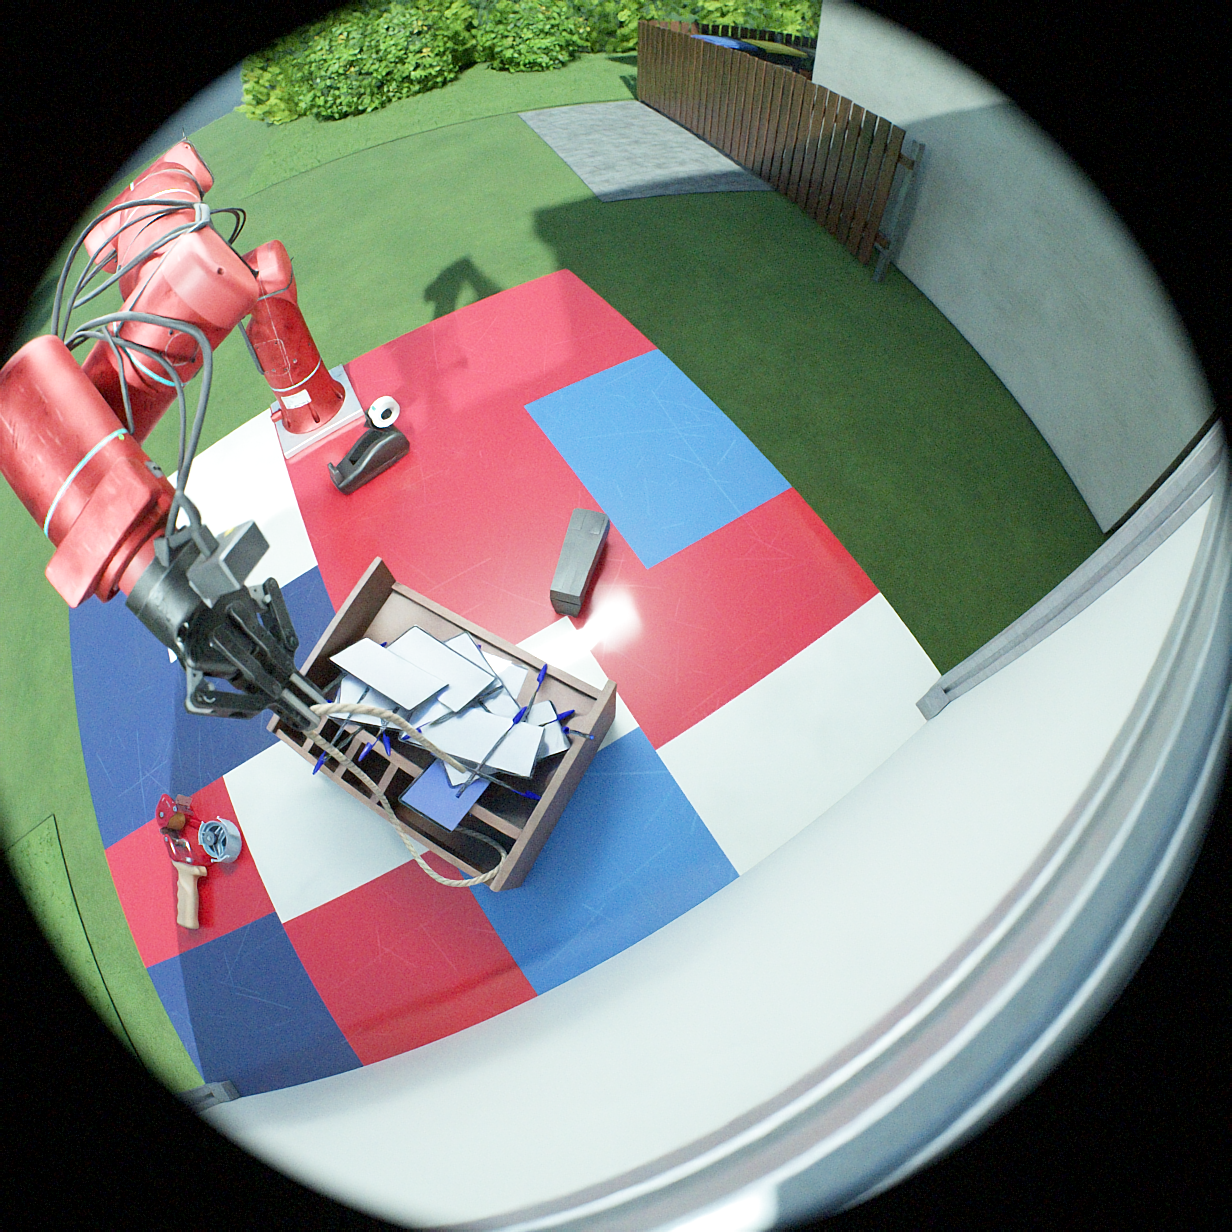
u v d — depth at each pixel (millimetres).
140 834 761
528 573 970
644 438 1085
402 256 2926
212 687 326
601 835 796
